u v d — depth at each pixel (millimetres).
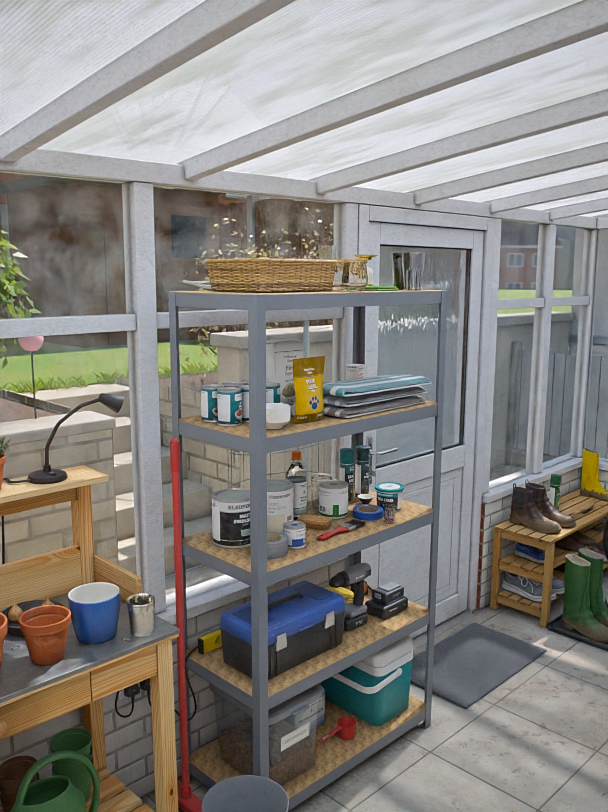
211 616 2659
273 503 2507
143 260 2309
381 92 1777
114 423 4011
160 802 2031
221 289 2284
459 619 3879
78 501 2158
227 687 2374
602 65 1855
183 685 2321
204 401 2359
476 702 3130
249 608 2481
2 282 3918
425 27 1499
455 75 1628
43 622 1821
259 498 2148
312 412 2353
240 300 2094
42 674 1719
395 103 1775
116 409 2080
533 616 3924
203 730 2703
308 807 2503
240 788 2247
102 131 2000
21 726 1689
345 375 3033
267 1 1186
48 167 2052
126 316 2304
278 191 2651
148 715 2522
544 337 4161
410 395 2647
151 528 2459
